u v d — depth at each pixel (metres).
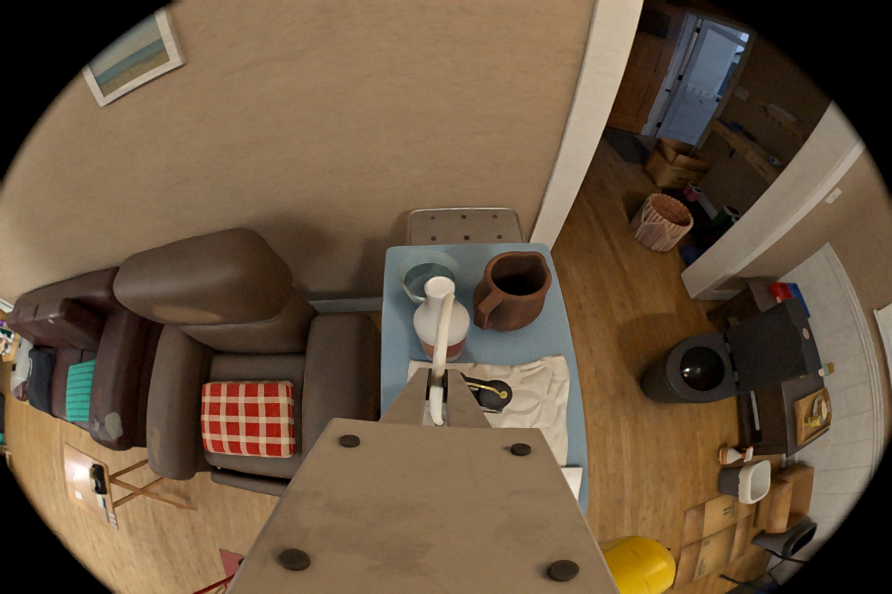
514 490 0.070
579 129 0.611
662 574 0.135
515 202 0.929
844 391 0.761
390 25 0.344
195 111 0.452
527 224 1.041
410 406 0.152
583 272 1.750
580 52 0.394
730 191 1.689
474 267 0.729
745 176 1.464
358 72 0.461
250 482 0.886
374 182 0.823
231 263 0.599
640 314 1.623
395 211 0.957
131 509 1.021
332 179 0.792
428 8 0.305
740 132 1.225
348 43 0.379
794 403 0.882
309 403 0.856
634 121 2.459
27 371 0.919
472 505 0.064
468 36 0.381
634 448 1.293
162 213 0.779
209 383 0.951
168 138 0.501
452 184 0.849
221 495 1.180
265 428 0.885
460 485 0.072
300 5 0.250
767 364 0.839
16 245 0.545
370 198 0.888
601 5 0.242
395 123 0.621
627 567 0.153
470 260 0.738
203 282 0.594
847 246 0.731
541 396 0.595
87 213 0.633
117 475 0.870
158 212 0.768
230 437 0.862
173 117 0.442
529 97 0.543
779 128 0.904
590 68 0.423
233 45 0.305
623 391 1.432
